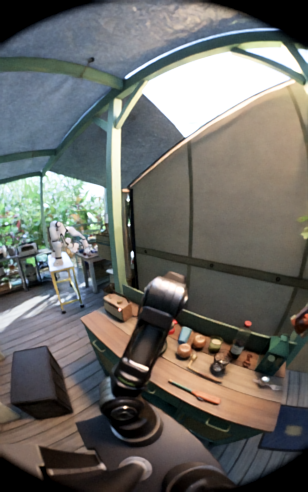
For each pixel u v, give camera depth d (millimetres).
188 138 807
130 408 206
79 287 3042
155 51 422
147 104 1105
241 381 431
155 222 1184
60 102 817
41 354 918
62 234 2149
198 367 567
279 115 394
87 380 1063
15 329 1518
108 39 257
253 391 358
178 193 988
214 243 906
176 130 1509
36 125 1029
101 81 641
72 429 504
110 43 299
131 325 907
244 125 568
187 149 849
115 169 1101
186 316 854
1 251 2150
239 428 242
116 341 764
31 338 1453
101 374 1164
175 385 483
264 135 515
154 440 189
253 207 694
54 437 365
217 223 861
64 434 430
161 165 1018
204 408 348
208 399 374
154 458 129
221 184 777
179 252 1092
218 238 881
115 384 230
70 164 2687
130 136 1743
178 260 1109
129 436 182
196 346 669
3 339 1247
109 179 1122
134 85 734
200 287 1039
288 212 561
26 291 2649
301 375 672
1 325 1488
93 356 1392
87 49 305
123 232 1410
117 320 953
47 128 1208
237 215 767
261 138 535
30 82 397
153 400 663
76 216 7031
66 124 1303
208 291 1000
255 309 783
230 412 299
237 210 759
